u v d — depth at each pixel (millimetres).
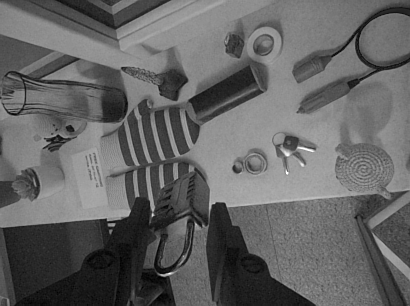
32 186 578
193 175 149
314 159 390
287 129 404
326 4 370
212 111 409
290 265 1353
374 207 1171
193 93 472
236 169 446
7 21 289
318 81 381
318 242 1285
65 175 642
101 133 578
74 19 342
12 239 1247
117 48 410
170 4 366
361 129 361
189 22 367
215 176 464
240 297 78
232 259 99
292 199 409
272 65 408
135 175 520
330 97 359
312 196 395
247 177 438
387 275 686
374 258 796
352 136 367
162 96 501
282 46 394
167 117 476
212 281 112
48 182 596
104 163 553
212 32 447
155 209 144
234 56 415
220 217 118
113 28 407
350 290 1237
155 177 497
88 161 600
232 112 442
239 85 383
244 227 1449
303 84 390
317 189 391
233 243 100
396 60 339
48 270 1370
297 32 389
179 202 135
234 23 430
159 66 499
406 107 338
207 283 1578
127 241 94
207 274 1574
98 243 1680
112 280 79
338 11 364
